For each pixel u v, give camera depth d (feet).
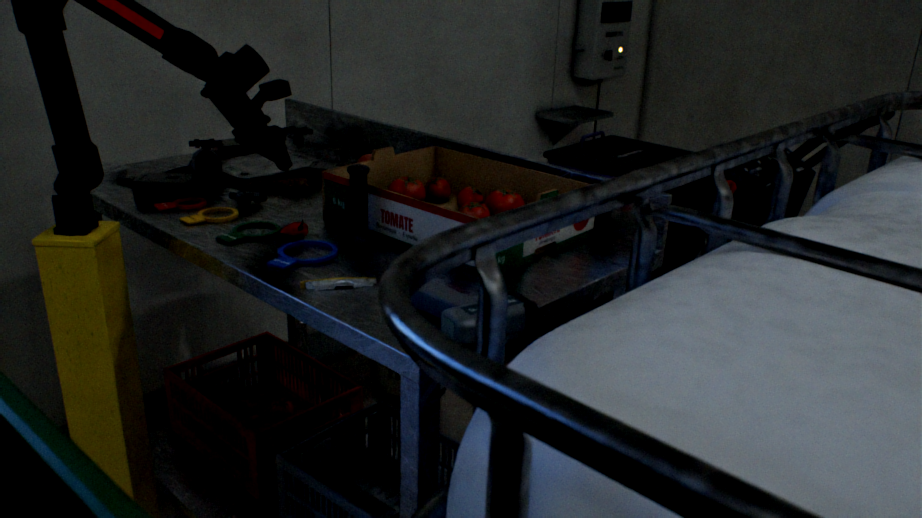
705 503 1.022
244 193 5.012
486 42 9.565
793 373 1.531
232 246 4.370
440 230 4.174
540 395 1.204
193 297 7.593
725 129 11.735
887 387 1.493
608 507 1.415
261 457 5.654
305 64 7.765
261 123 4.764
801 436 1.367
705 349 1.615
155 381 7.552
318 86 7.953
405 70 8.742
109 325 4.512
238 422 5.686
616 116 12.165
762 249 2.252
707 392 1.488
